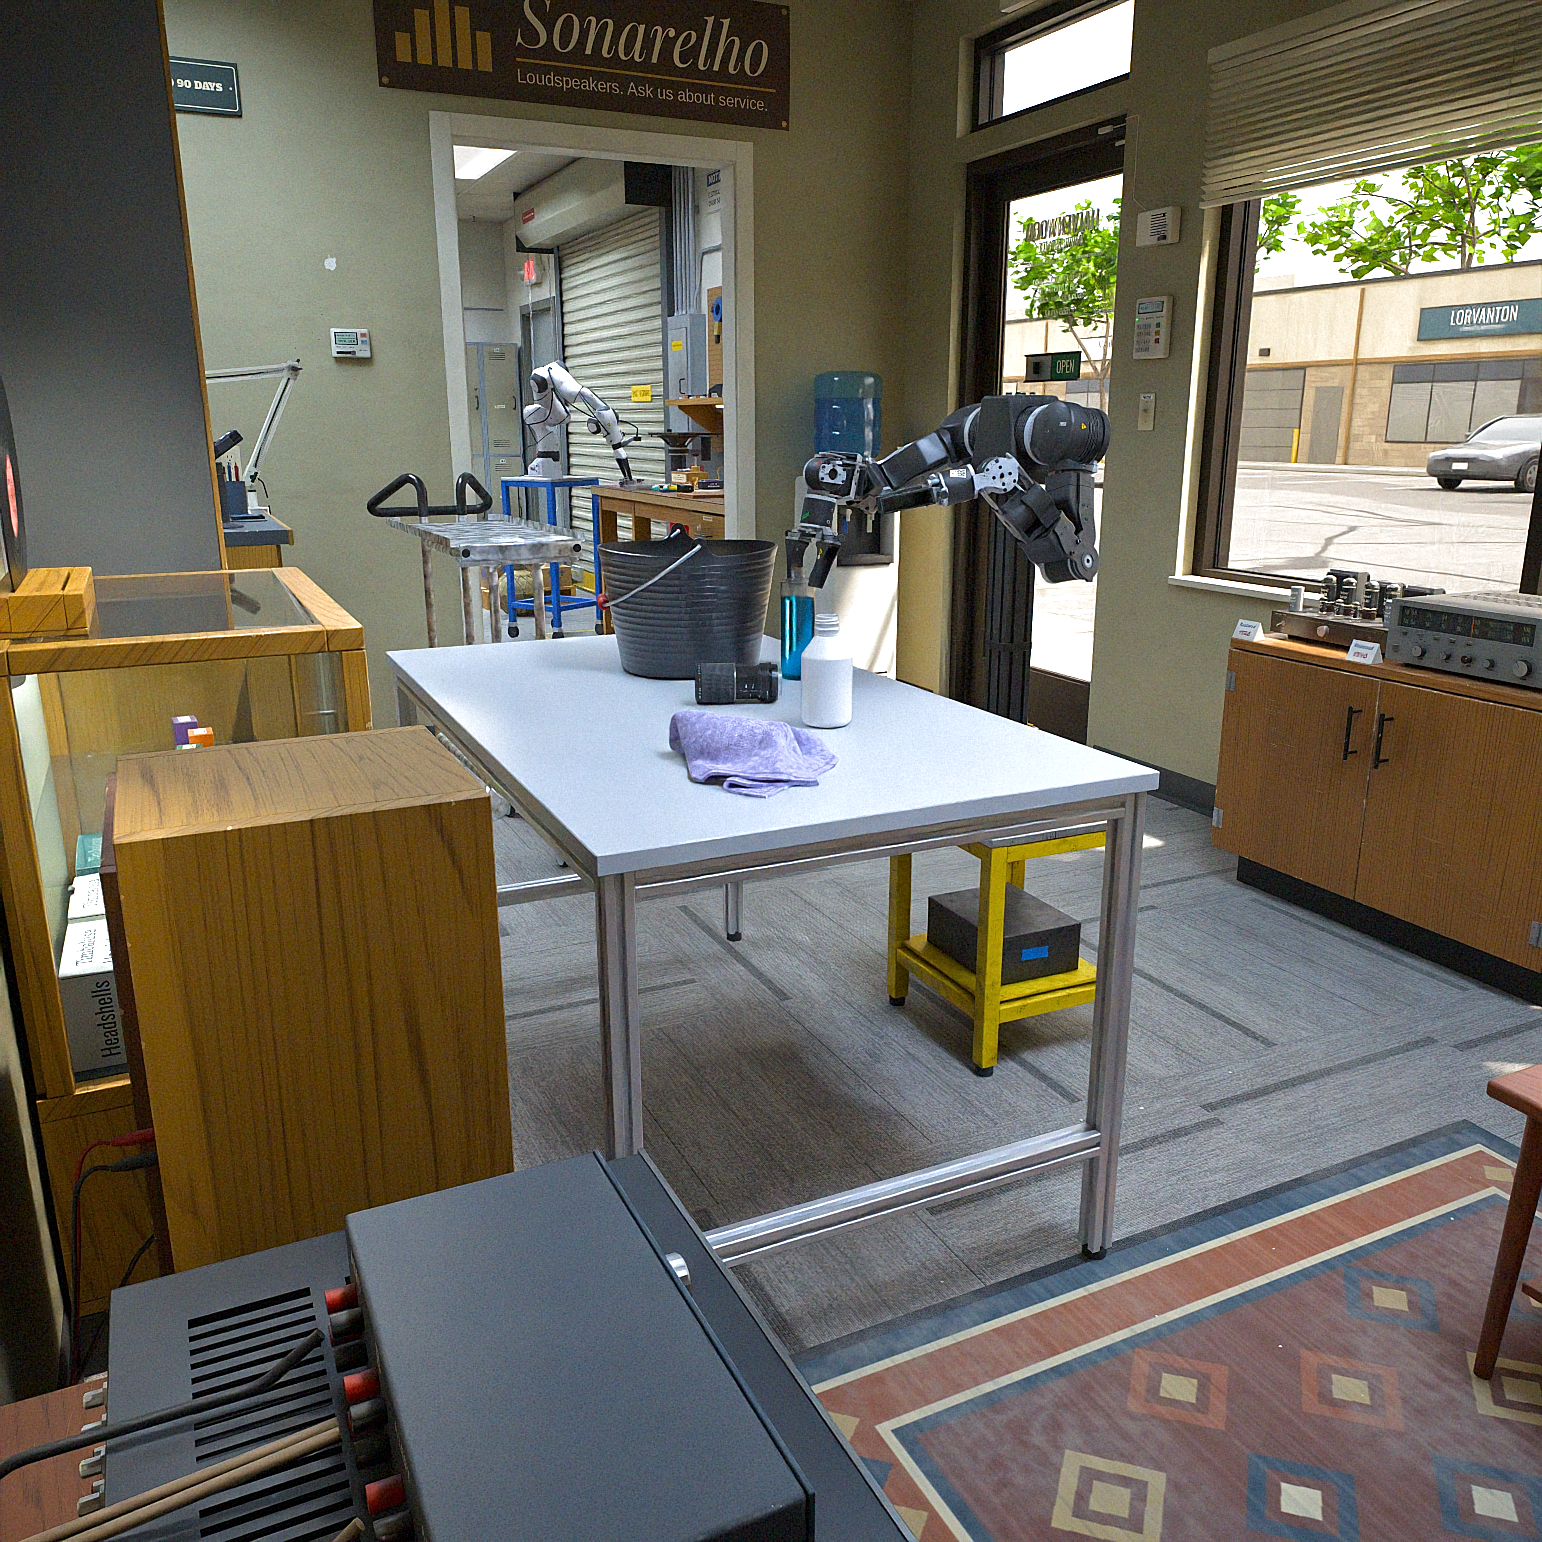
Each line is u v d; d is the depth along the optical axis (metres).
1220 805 3.339
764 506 5.115
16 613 1.481
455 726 1.980
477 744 1.844
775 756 1.623
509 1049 2.506
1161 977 2.825
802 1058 2.469
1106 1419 1.569
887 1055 2.480
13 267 1.986
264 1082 0.878
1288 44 3.351
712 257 6.802
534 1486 0.462
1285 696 3.102
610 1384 0.510
